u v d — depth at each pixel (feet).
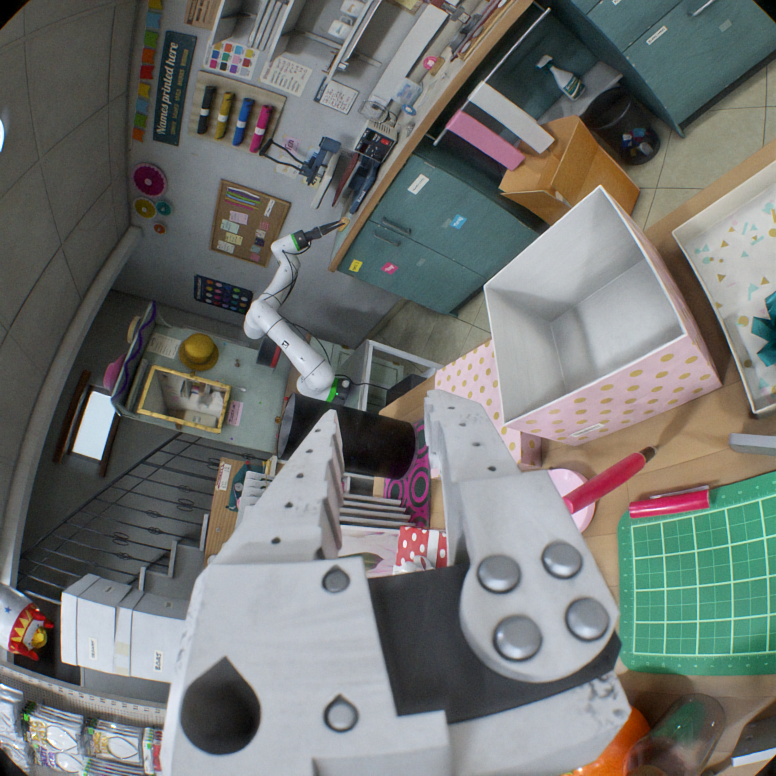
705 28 1.448
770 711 0.215
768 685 0.253
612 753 0.349
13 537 3.601
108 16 2.071
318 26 3.457
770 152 0.431
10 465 3.875
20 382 3.999
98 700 2.389
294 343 4.872
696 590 0.496
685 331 0.446
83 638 2.173
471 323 6.720
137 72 3.560
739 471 0.502
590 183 3.372
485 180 4.728
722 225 0.595
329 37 3.647
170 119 4.613
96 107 3.280
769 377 0.470
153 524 7.782
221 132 4.898
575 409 0.710
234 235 7.590
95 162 4.144
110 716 2.372
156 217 6.846
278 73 4.167
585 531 0.829
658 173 3.307
